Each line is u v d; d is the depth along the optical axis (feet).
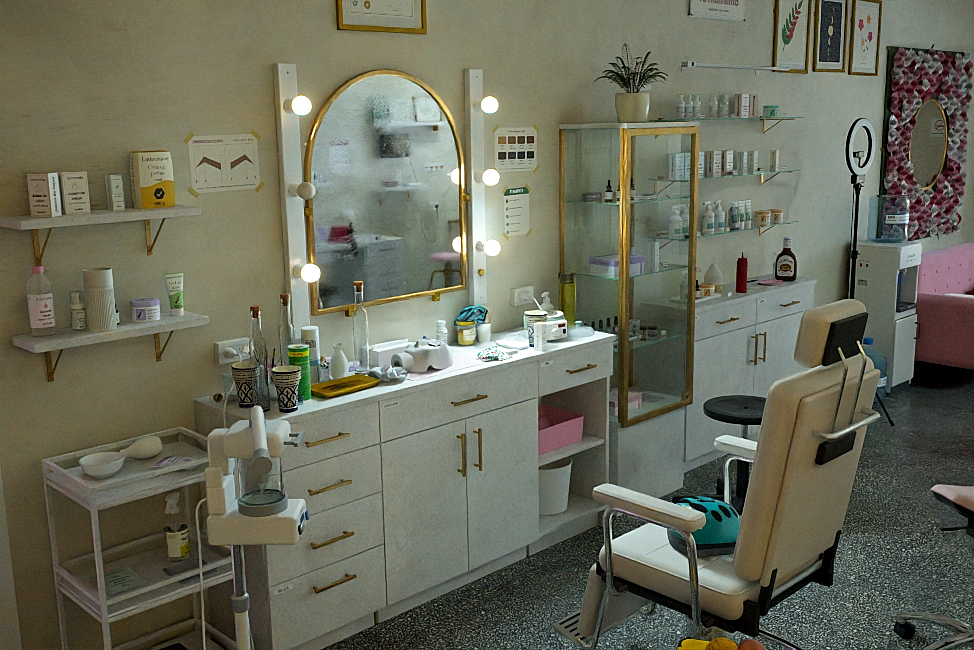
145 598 9.366
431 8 12.419
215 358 10.950
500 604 12.079
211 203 10.688
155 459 9.949
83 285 9.845
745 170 17.144
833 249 20.543
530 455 12.827
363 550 11.084
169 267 10.450
